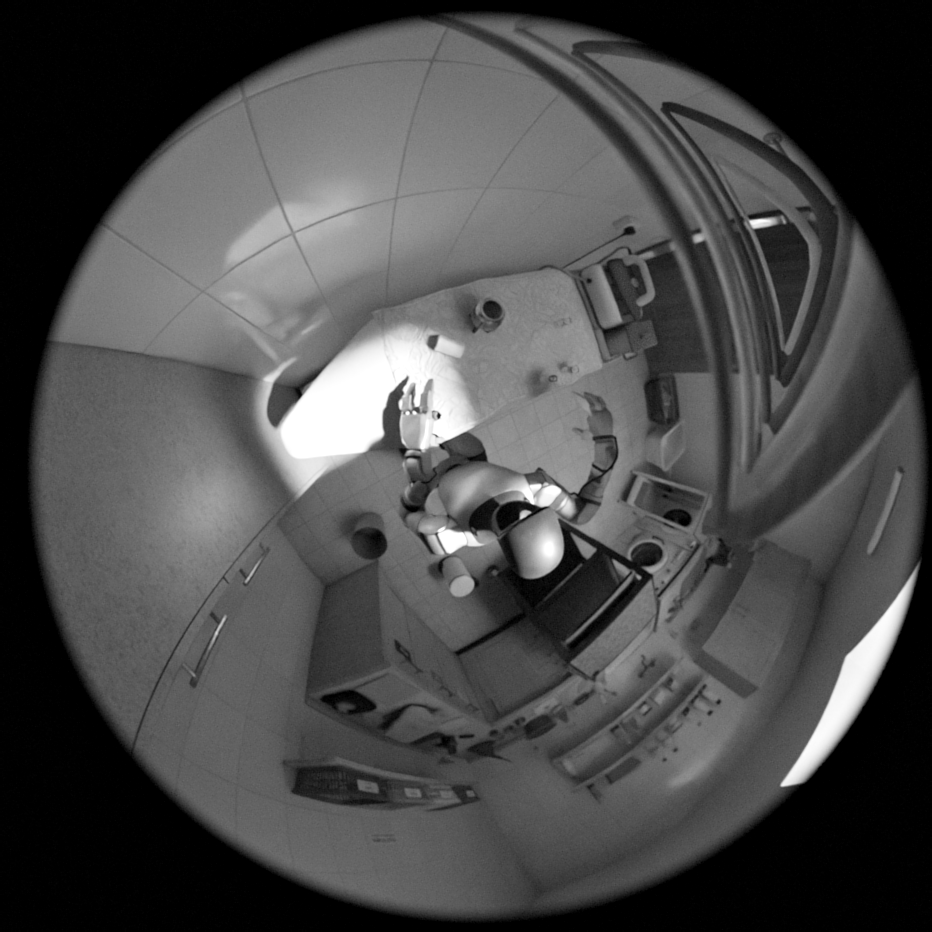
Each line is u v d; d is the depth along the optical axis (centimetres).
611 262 65.5
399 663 95.9
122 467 11.3
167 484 21.5
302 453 59.2
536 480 61.3
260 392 72.7
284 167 10.0
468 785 71.2
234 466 45.4
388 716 85.2
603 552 144.0
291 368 88.4
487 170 26.9
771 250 46.4
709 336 6.0
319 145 9.6
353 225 31.2
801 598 87.2
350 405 61.6
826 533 75.0
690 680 118.4
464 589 160.9
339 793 24.5
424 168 22.7
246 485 48.3
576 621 155.4
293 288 40.2
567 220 54.1
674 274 136.0
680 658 131.6
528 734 126.2
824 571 72.3
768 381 10.9
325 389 58.2
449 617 196.0
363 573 153.6
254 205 12.9
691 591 187.3
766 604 104.6
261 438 64.6
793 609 77.5
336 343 93.8
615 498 237.3
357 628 106.8
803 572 90.0
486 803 84.6
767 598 107.7
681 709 92.9
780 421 11.0
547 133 16.8
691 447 230.8
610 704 141.0
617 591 115.1
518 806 77.0
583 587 147.3
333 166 14.7
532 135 17.5
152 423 19.4
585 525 228.2
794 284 45.1
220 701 28.8
